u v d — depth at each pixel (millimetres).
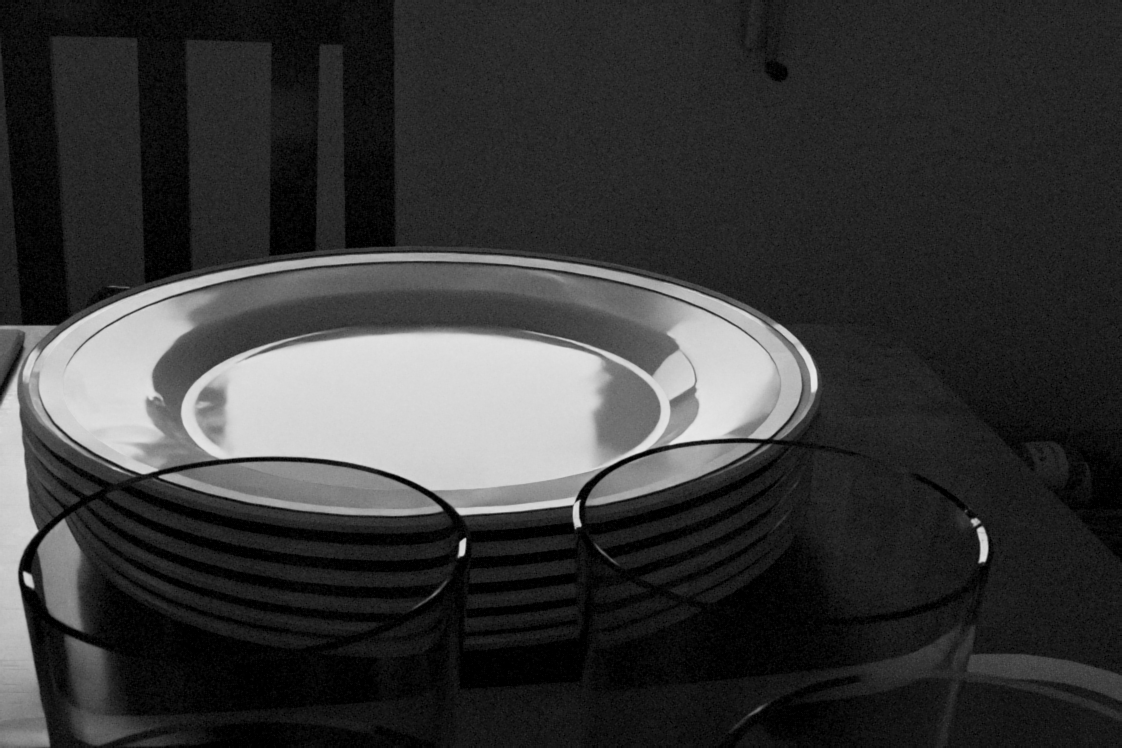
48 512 427
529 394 498
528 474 436
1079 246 2278
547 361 530
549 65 2097
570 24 2080
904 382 636
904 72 2153
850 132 2177
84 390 454
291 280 572
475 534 381
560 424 474
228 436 456
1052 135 2210
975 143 2202
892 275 2263
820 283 2256
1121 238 2280
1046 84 2181
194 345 514
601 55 2099
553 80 2105
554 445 457
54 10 972
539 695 356
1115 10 2153
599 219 2184
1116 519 2121
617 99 2124
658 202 2184
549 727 349
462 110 2107
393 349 537
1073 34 2159
